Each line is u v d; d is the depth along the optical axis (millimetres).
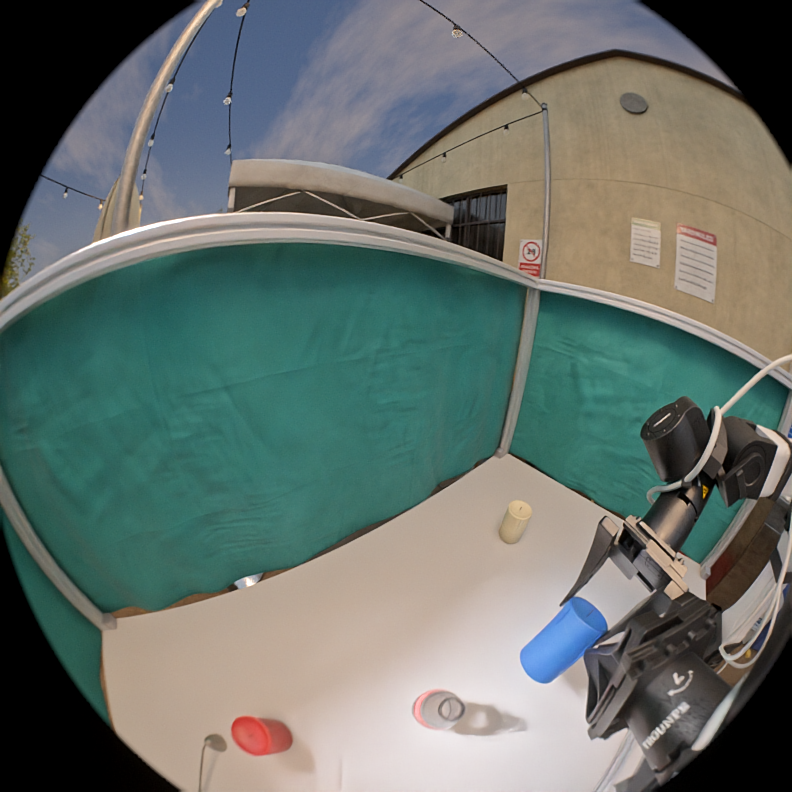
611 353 533
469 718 181
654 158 574
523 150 1277
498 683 233
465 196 1919
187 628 199
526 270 1635
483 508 623
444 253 373
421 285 413
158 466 208
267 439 317
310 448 378
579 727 113
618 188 887
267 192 1586
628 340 489
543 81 801
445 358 530
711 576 465
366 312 367
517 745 120
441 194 2045
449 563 470
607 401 568
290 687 195
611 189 929
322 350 343
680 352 373
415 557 481
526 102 1025
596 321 548
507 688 222
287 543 387
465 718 182
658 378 434
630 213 899
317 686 211
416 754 125
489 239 1900
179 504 240
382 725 169
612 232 1049
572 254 1324
